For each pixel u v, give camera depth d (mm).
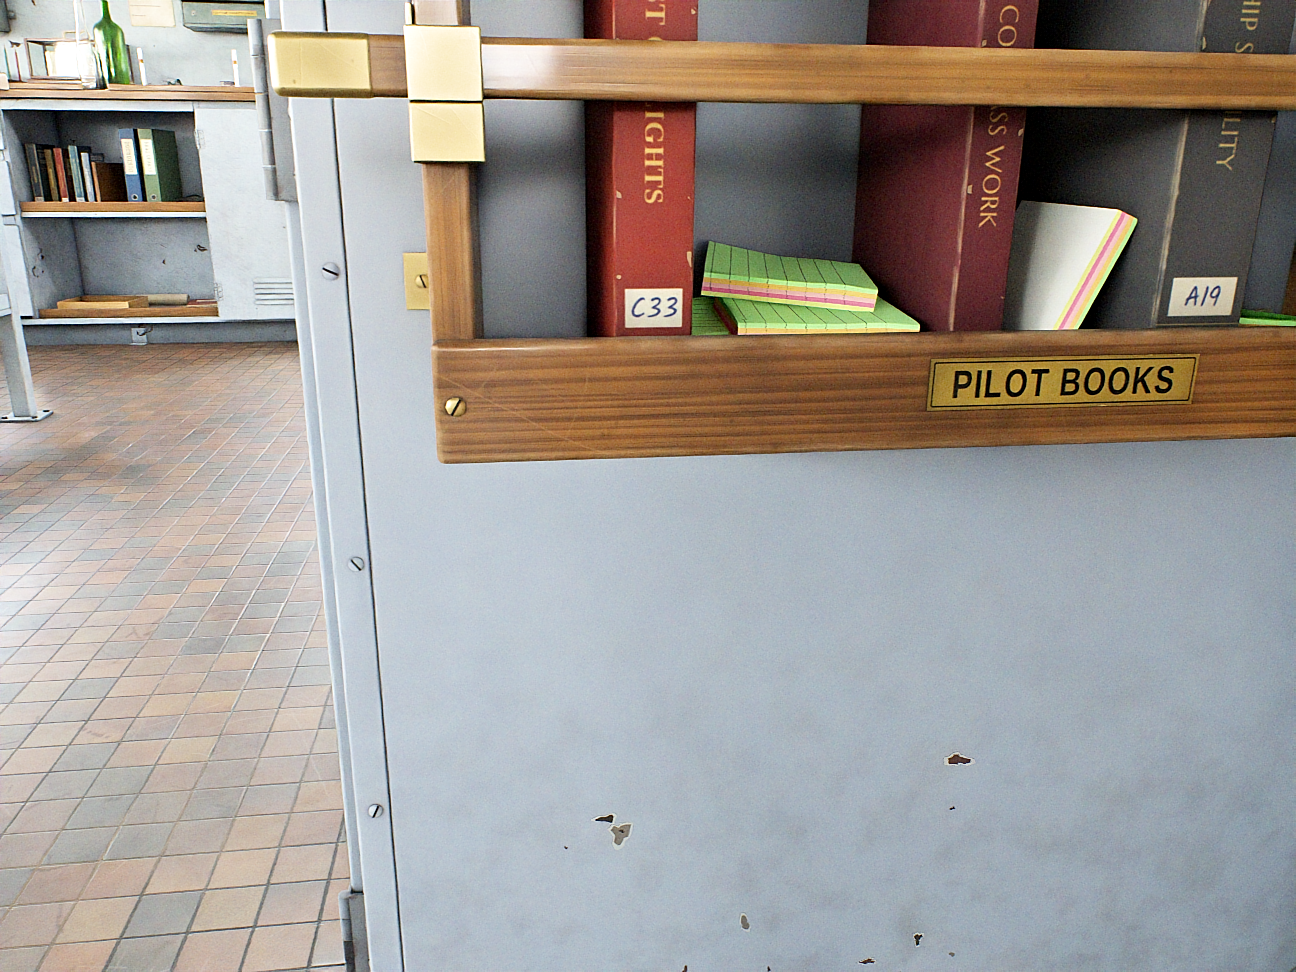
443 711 579
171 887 934
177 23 3924
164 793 1074
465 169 348
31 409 2680
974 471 579
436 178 348
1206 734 658
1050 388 390
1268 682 652
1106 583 613
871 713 619
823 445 385
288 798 1067
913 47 348
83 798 1065
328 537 577
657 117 361
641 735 601
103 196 3731
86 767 1120
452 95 329
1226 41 376
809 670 604
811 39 496
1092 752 650
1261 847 694
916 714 623
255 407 2831
